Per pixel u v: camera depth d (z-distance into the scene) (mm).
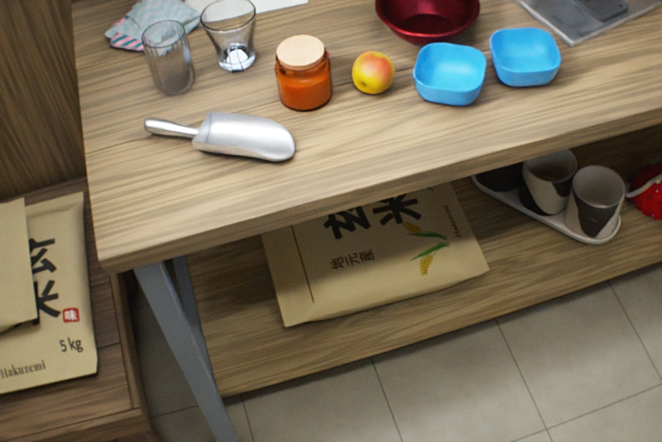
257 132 1144
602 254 1716
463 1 1263
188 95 1216
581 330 1816
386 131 1140
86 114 1210
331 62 1238
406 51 1243
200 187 1100
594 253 1719
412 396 1750
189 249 1074
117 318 1500
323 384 1784
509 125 1132
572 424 1674
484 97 1170
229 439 1631
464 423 1700
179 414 1759
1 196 1704
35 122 1584
